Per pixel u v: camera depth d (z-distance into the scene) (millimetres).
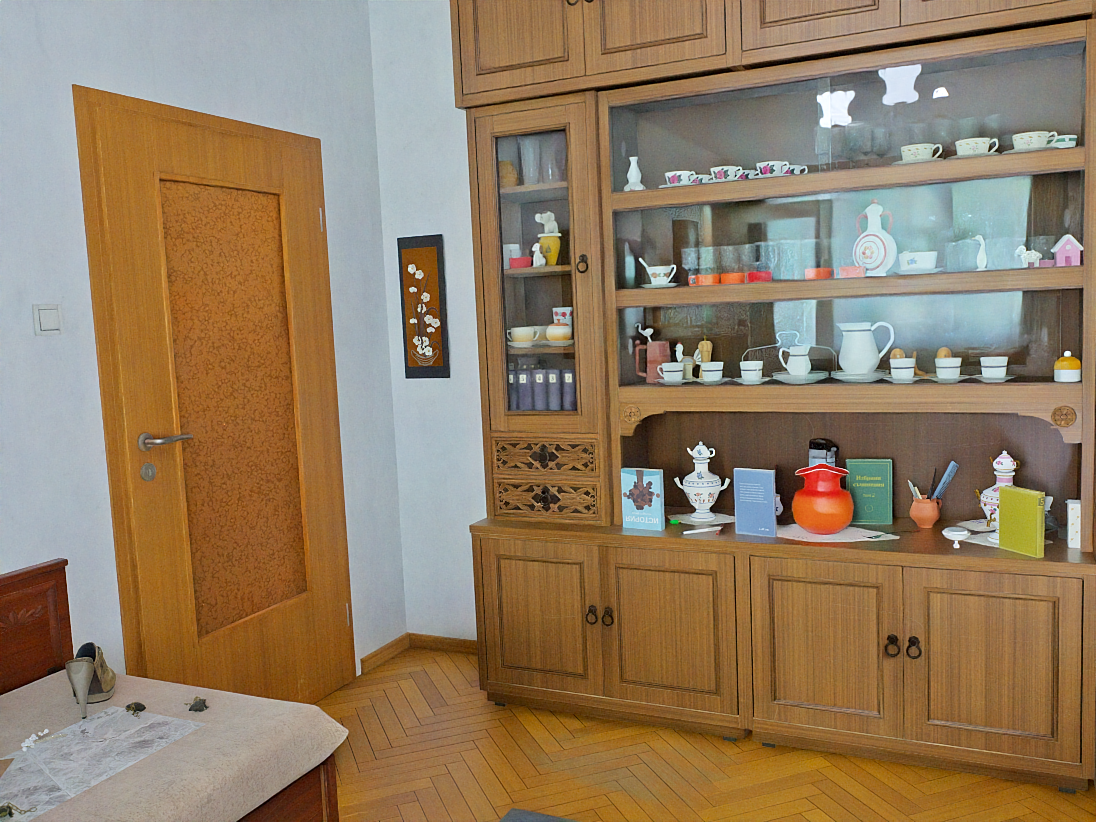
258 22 3131
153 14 2742
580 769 2811
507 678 3231
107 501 2605
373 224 3709
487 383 3239
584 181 3014
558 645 3134
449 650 3826
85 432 2541
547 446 3167
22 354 2377
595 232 3016
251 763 1883
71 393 2503
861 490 2979
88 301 2549
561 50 2956
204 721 2026
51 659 2396
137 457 2662
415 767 2869
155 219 2717
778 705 2842
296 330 3263
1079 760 2514
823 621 2758
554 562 3103
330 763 2121
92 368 2561
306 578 3338
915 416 2992
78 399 2522
